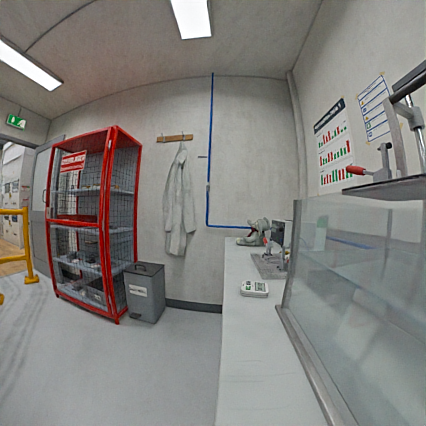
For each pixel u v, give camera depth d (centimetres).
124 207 155.9
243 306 34.2
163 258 154.1
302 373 13.9
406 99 15.8
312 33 61.6
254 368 16.4
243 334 24.4
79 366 58.4
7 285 100.7
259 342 21.9
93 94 148.2
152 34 81.4
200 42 94.8
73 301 115.6
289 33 71.8
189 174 148.3
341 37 39.8
